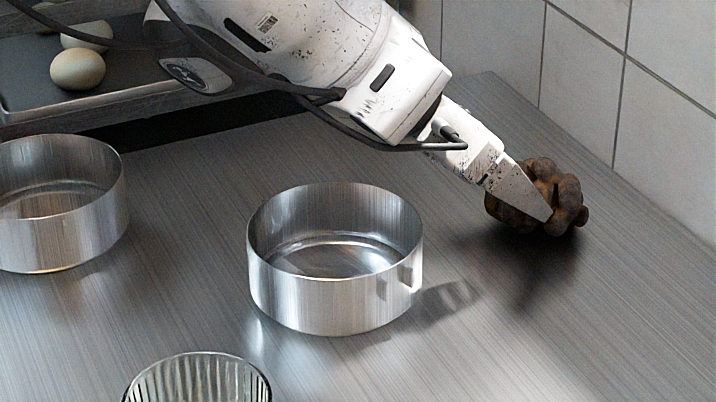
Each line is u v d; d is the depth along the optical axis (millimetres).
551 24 1148
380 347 887
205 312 924
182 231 1015
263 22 822
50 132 1302
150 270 970
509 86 1222
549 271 961
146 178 1085
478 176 882
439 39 1371
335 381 857
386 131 832
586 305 925
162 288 950
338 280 863
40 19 791
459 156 883
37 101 1363
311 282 866
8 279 962
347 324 884
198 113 1586
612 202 1043
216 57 748
